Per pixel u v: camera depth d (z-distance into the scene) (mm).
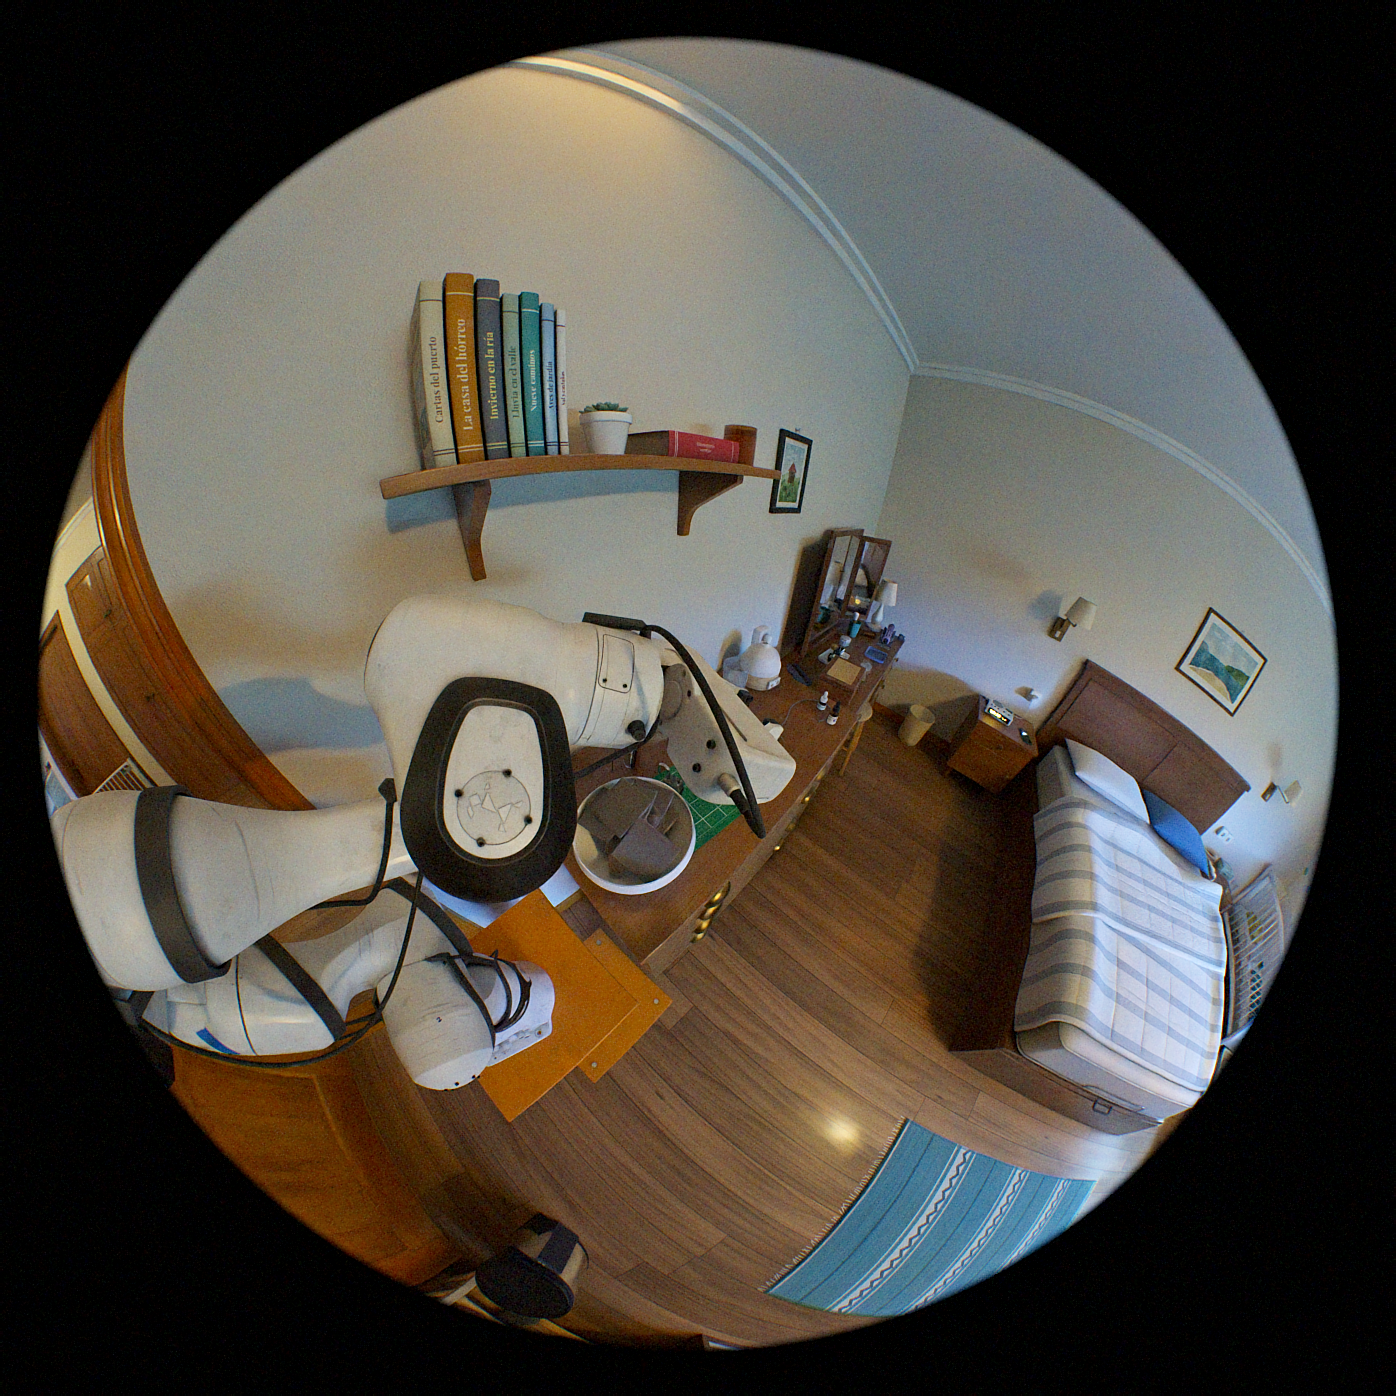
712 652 1146
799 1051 824
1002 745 1522
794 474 961
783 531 1102
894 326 870
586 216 213
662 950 643
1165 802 792
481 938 512
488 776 124
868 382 1007
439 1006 193
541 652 170
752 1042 865
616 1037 856
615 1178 434
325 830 135
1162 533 610
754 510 925
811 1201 338
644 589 778
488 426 256
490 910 894
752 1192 398
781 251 427
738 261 403
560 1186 376
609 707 192
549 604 611
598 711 190
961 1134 399
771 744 233
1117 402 472
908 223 289
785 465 903
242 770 250
